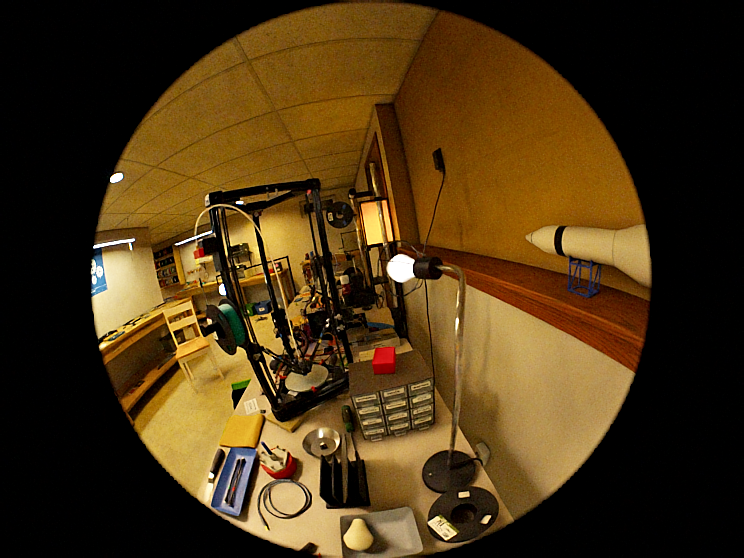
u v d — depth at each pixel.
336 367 0.799
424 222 1.451
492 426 0.621
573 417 0.265
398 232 1.618
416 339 1.669
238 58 0.519
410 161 1.413
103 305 1.286
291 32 0.472
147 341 2.138
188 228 3.944
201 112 0.811
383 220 0.961
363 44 0.668
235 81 0.692
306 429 0.567
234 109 0.956
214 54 0.396
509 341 0.529
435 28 0.489
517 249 0.623
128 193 1.115
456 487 0.302
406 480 0.364
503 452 0.527
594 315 0.228
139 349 1.907
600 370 0.219
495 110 0.498
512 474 0.444
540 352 0.401
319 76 0.904
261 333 3.315
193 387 1.713
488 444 0.639
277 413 0.566
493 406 0.621
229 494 0.286
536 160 0.431
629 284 0.226
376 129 1.530
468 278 0.712
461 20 0.330
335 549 0.183
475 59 0.437
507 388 0.541
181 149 1.088
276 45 0.535
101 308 1.232
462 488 0.280
